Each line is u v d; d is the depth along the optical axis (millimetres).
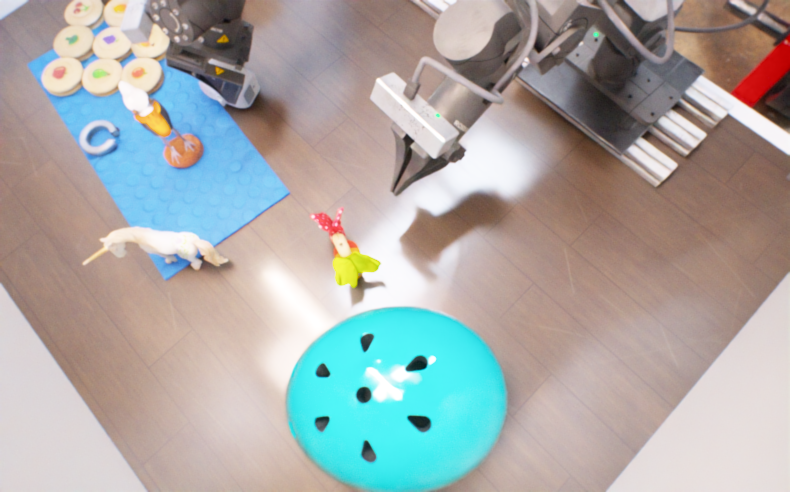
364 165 735
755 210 683
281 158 746
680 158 713
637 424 603
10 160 769
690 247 671
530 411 614
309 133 758
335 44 809
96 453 582
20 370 585
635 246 675
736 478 405
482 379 491
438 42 449
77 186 748
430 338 501
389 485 487
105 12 829
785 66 1473
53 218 733
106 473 568
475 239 690
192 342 663
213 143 756
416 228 699
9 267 712
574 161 720
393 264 684
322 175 733
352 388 484
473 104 511
